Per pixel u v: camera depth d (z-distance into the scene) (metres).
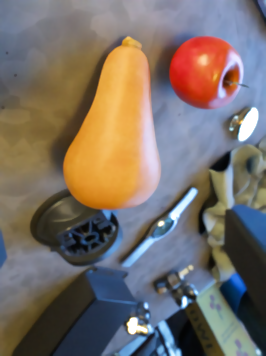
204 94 0.180
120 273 0.269
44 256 0.211
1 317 0.203
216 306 1.107
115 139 0.157
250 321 1.086
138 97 0.169
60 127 0.192
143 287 0.310
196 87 0.182
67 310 0.216
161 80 0.226
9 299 0.203
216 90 0.178
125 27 0.200
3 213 0.184
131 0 0.198
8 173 0.180
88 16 0.186
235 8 0.257
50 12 0.174
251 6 0.271
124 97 0.168
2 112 0.171
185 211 0.299
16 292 0.206
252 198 0.373
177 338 1.161
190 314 1.152
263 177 0.373
